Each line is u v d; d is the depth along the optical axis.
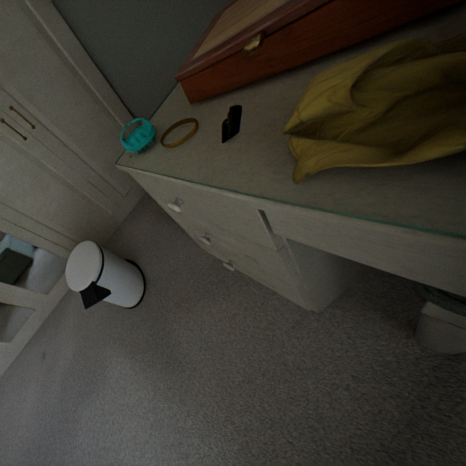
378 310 0.506
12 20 0.704
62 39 0.781
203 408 0.608
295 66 0.228
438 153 0.121
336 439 0.472
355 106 0.154
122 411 0.756
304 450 0.487
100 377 0.883
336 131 0.161
